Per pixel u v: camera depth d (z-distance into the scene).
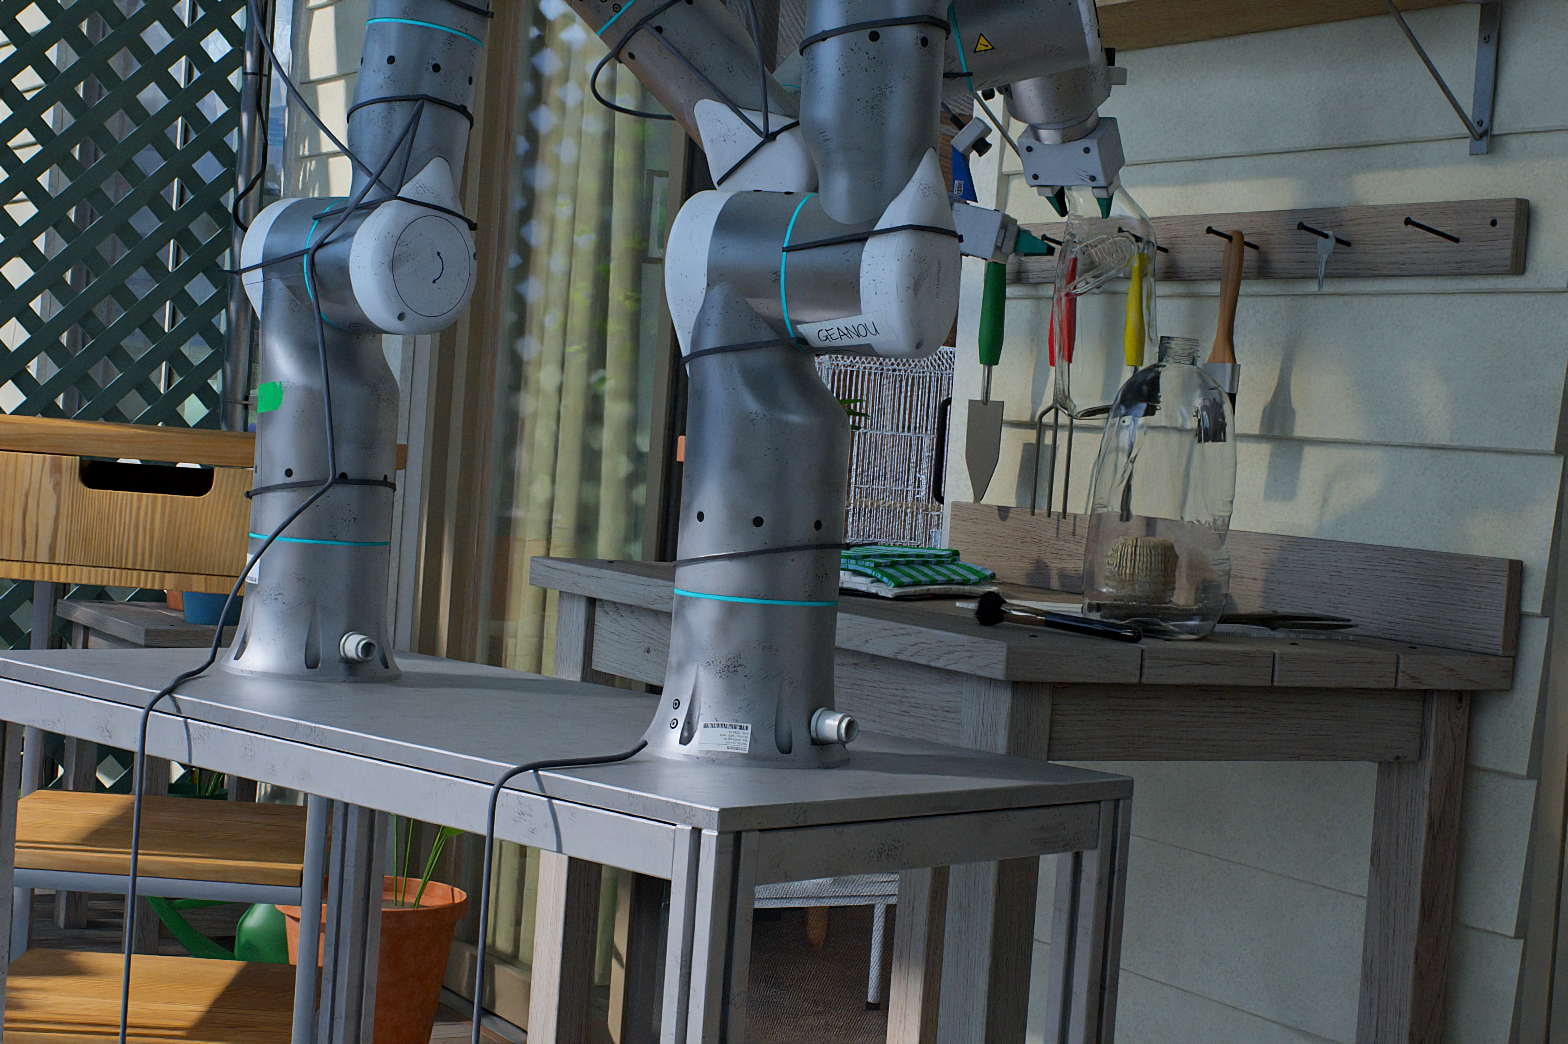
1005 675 2.176
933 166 1.945
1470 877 2.514
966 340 3.266
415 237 2.272
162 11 5.401
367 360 2.357
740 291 1.955
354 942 2.646
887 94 1.920
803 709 1.964
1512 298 2.516
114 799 3.609
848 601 2.564
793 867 1.773
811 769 1.950
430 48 2.292
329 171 5.233
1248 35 2.862
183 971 3.583
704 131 2.432
